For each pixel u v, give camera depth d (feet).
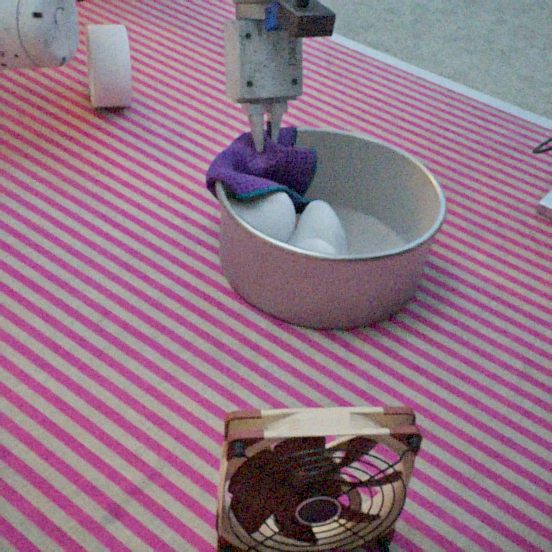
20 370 2.700
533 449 2.643
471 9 11.690
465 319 3.070
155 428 2.570
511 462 2.596
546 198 3.612
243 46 2.911
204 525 2.335
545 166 3.920
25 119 3.828
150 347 2.823
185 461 2.488
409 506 2.441
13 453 2.461
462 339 2.988
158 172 3.608
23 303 2.931
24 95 3.985
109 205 3.399
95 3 4.818
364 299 2.885
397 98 4.299
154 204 3.432
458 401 2.764
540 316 3.120
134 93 4.098
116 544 2.271
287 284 2.856
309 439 2.067
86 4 4.797
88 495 2.376
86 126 3.832
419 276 3.059
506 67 10.424
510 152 3.990
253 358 2.826
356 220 3.457
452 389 2.802
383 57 4.661
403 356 2.897
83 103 3.982
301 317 2.927
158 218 3.363
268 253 2.820
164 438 2.544
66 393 2.644
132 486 2.409
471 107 4.292
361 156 3.354
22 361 2.729
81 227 3.276
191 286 3.073
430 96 4.344
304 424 2.030
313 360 2.844
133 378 2.713
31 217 3.296
